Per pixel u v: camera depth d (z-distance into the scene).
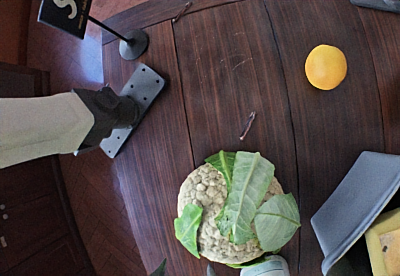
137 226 0.373
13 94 1.030
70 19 0.188
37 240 1.017
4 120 0.105
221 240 0.192
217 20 0.304
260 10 0.286
